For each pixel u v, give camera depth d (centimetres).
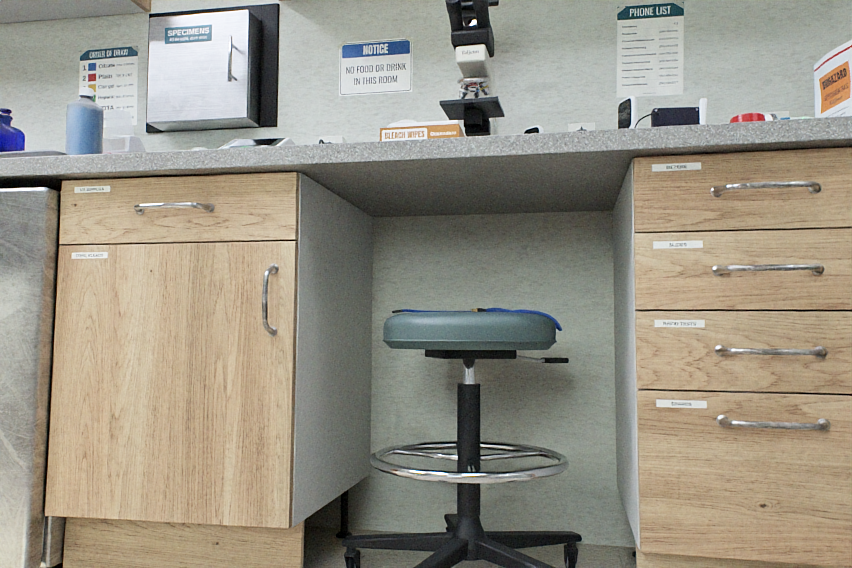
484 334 134.1
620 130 128.0
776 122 122.9
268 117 208.1
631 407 137.9
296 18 210.1
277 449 140.3
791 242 124.7
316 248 154.5
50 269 151.7
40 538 148.7
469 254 194.5
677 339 127.1
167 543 150.3
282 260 143.2
